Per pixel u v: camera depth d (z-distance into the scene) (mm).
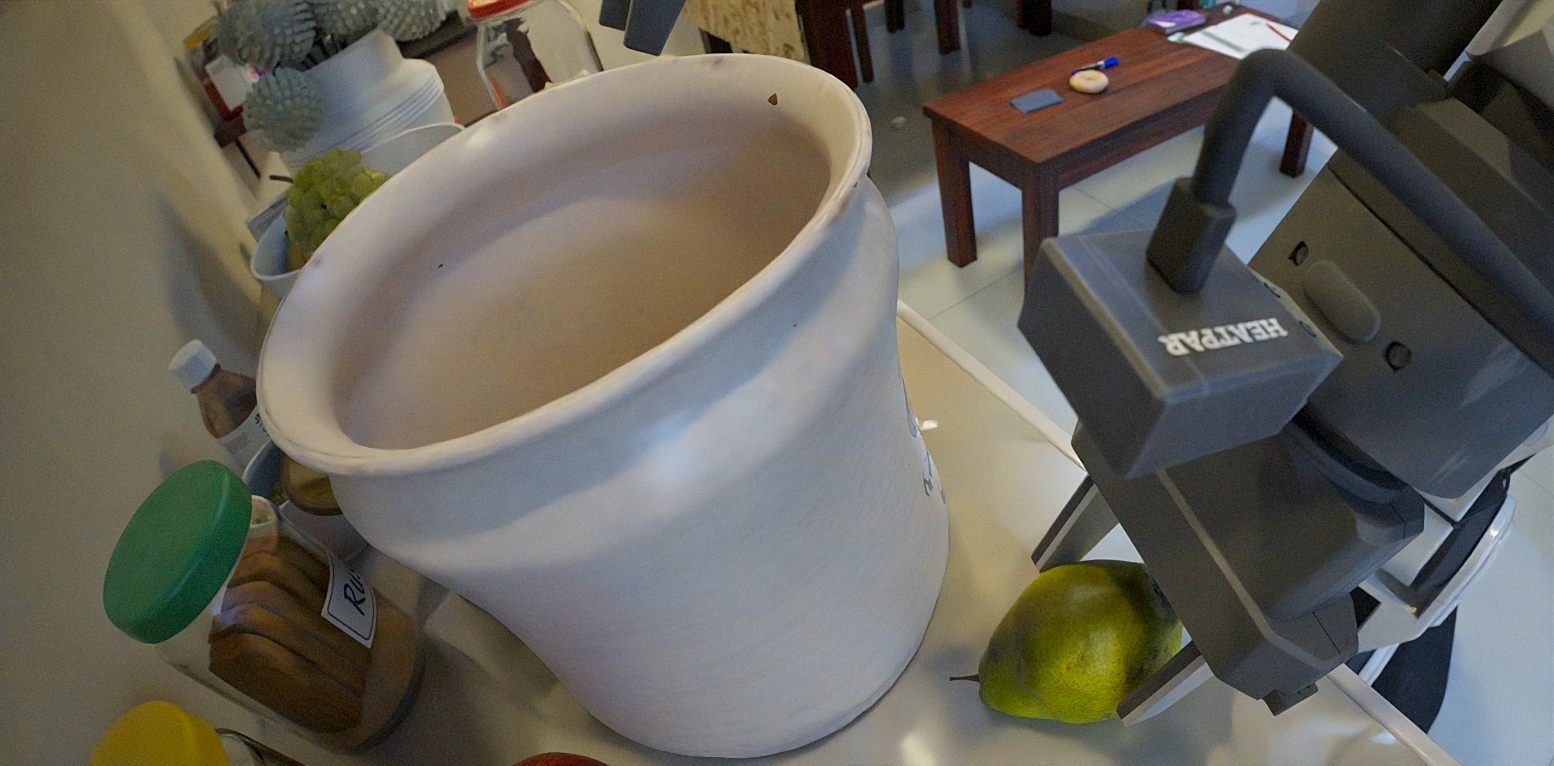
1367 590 690
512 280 263
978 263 1903
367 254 195
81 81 301
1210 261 126
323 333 173
